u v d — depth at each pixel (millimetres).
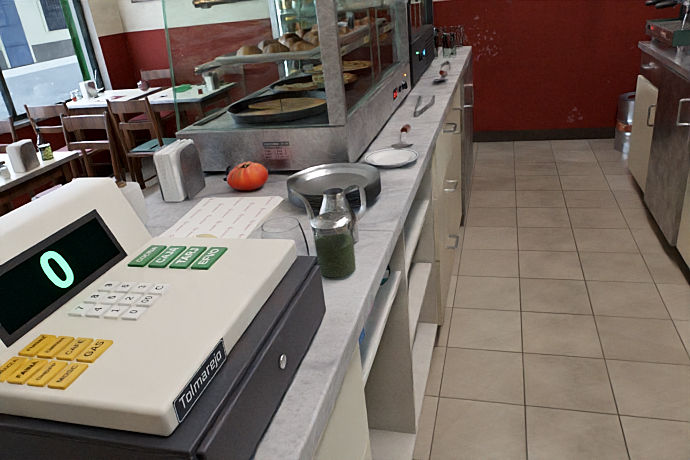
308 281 747
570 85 4462
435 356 2210
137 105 3677
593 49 4306
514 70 4523
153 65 5361
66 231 713
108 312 635
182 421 506
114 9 5151
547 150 4450
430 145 1629
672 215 2594
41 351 575
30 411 527
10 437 537
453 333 2337
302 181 1305
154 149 3917
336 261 920
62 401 508
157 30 5192
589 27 4248
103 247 755
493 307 2484
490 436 1804
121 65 5260
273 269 706
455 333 2336
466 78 3063
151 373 528
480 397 1973
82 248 725
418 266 2082
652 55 3019
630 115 4067
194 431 496
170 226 1243
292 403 669
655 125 2912
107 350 571
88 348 571
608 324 2282
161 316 622
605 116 4494
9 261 633
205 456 487
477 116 4762
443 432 1841
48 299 658
